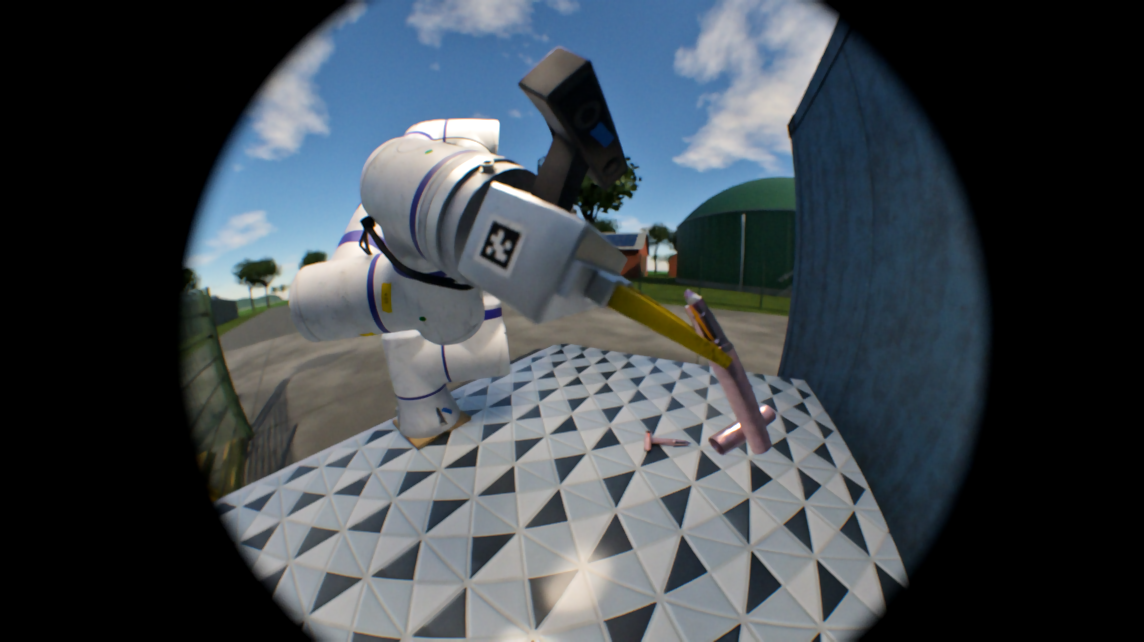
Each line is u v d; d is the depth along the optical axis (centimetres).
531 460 53.8
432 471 46.6
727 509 37.0
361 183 14.5
